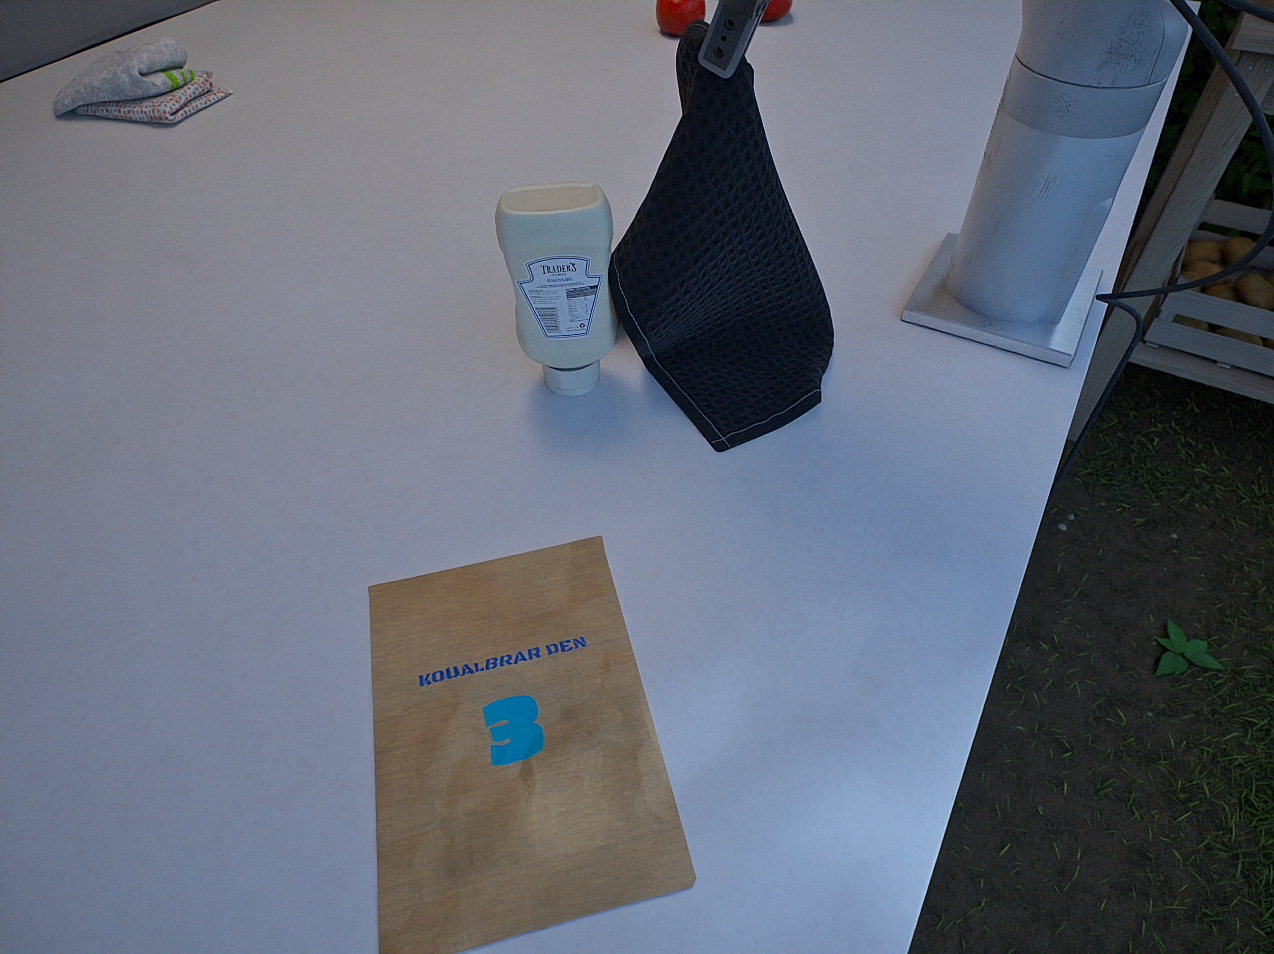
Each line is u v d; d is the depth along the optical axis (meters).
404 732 0.402
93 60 1.048
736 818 0.370
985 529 0.480
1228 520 1.600
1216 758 1.274
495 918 0.343
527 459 0.531
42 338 0.638
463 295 0.661
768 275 0.549
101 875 0.361
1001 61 0.958
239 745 0.401
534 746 0.395
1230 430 1.769
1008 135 0.520
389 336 0.626
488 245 0.712
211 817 0.378
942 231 0.706
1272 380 1.525
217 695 0.420
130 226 0.754
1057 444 0.526
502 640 0.437
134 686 0.425
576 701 0.411
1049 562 1.543
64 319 0.655
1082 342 0.597
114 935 0.345
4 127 0.913
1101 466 1.708
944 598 0.448
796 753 0.390
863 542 0.476
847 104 0.889
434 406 0.569
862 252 0.687
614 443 0.539
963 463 0.517
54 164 0.846
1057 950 1.103
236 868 0.362
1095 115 0.480
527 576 0.465
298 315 0.649
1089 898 1.145
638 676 0.419
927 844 0.360
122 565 0.481
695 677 0.419
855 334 0.611
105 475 0.532
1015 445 0.527
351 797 0.382
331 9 1.158
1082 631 1.439
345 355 0.612
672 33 1.032
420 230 0.733
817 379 0.557
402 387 0.584
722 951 0.334
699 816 0.371
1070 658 1.403
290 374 0.598
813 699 0.409
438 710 0.410
